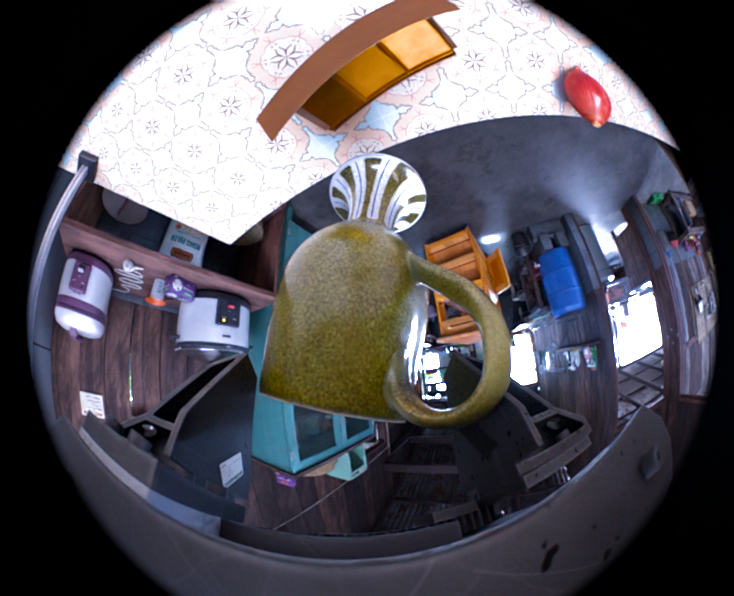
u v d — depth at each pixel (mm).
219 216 306
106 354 401
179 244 770
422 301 92
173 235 739
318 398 62
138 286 531
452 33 68
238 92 116
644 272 905
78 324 181
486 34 55
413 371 83
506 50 68
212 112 125
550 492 1325
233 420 53
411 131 214
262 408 996
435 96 159
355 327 70
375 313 74
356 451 1551
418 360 88
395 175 132
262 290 854
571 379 1743
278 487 1059
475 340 1844
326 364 65
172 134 121
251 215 329
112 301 466
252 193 280
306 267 81
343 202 157
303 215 1383
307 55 98
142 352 569
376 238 86
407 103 172
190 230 831
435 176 1133
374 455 2204
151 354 646
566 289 1313
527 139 743
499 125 708
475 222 1595
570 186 994
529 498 1439
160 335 713
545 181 1028
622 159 470
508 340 50
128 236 540
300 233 1287
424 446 3458
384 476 2272
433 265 76
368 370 68
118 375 444
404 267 86
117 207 359
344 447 1216
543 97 112
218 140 168
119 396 418
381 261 81
